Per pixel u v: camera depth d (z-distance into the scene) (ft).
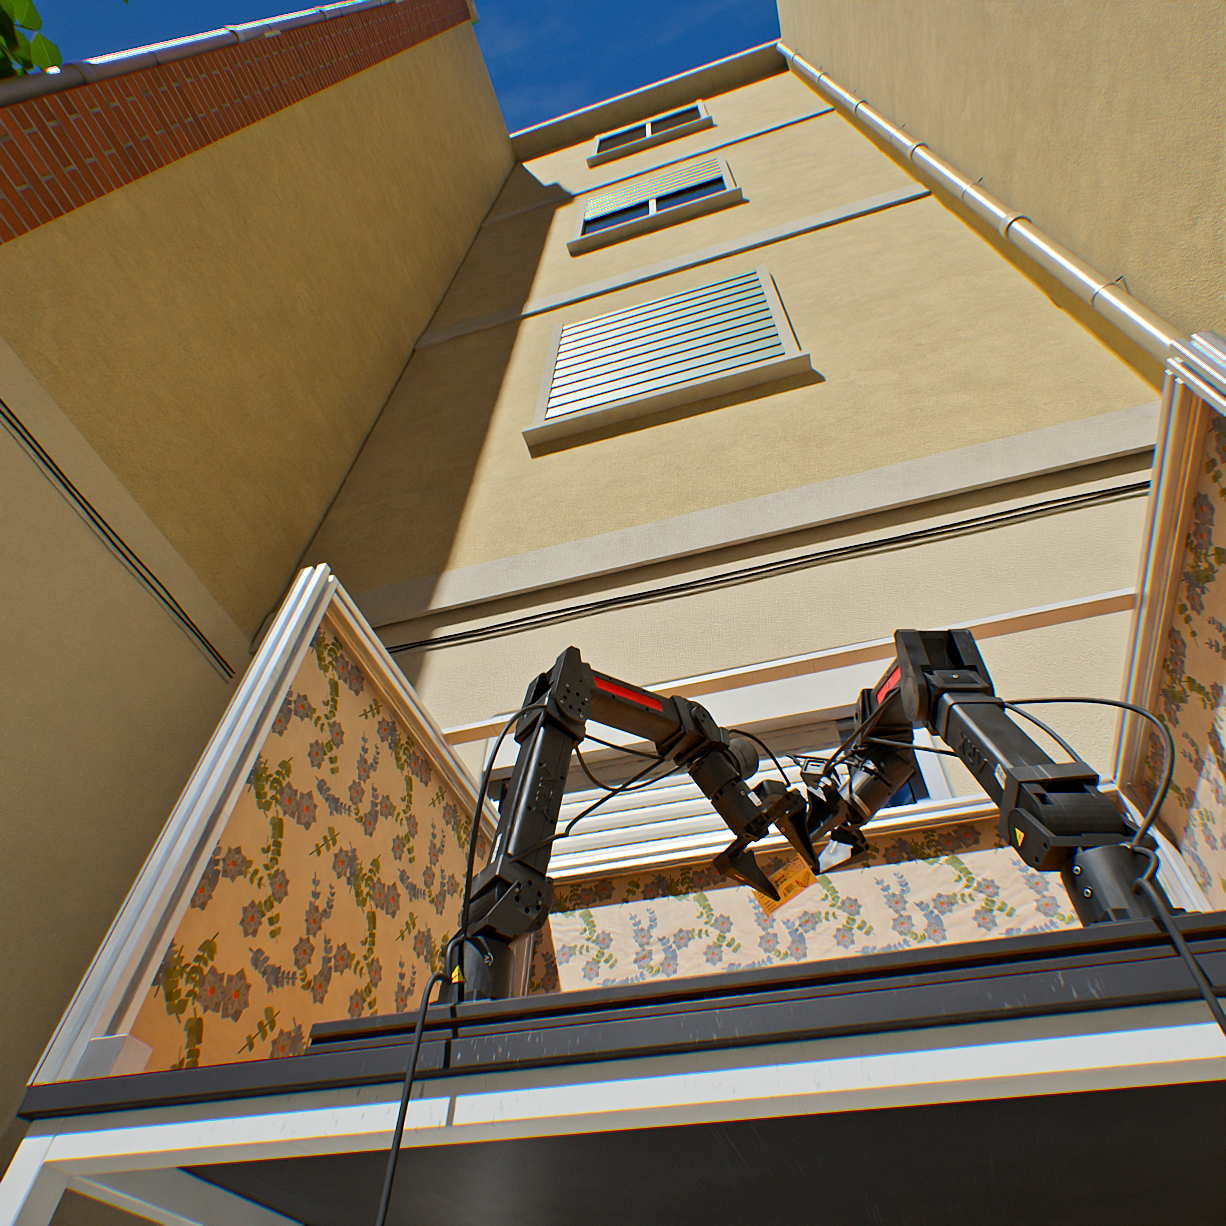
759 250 15.365
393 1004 3.989
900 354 10.645
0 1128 5.945
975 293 11.325
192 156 10.893
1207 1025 1.539
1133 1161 2.260
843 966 1.836
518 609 8.991
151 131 10.059
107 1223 5.219
